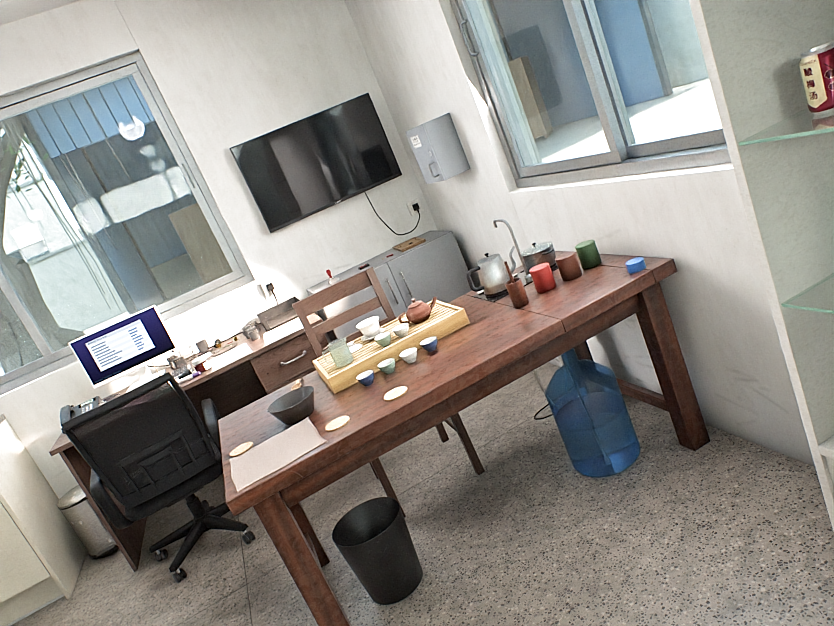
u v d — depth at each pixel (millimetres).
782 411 2065
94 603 3111
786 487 2019
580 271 2383
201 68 3653
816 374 1432
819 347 1424
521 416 3135
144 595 2989
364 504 2388
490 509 2525
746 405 2212
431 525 2584
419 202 4146
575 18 2182
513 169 3035
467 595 2132
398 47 3460
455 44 2892
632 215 2292
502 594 2072
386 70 3766
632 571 1947
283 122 3837
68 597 3264
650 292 2197
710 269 2058
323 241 4008
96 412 2636
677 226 2105
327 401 2208
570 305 2133
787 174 1330
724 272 2008
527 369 2112
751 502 2017
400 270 3771
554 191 2694
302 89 3848
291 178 3824
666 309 2229
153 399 2752
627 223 2340
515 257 3344
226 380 3837
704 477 2208
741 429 2299
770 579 1734
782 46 1282
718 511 2036
